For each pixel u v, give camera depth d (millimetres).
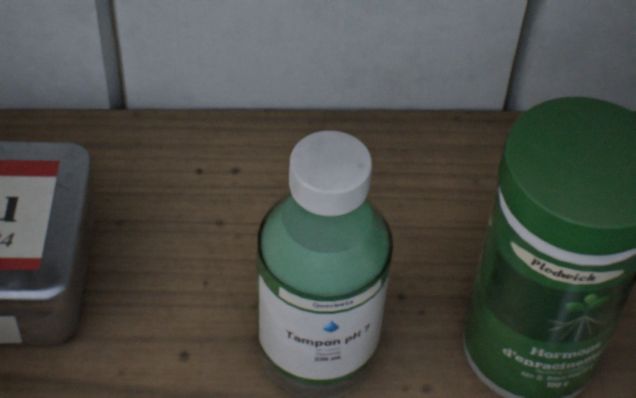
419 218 529
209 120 566
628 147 399
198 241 514
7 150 491
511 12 535
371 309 424
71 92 563
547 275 401
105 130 558
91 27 532
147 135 557
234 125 564
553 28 544
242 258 509
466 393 468
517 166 391
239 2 524
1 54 542
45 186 478
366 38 544
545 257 395
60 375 465
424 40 546
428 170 550
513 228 401
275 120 568
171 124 563
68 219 467
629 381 475
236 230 520
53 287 445
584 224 375
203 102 572
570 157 395
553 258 393
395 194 538
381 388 468
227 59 551
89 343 476
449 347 482
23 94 563
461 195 540
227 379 467
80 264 480
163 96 568
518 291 416
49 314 453
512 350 441
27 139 551
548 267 398
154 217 523
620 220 377
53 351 472
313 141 395
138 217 522
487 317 444
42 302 444
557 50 555
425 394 467
